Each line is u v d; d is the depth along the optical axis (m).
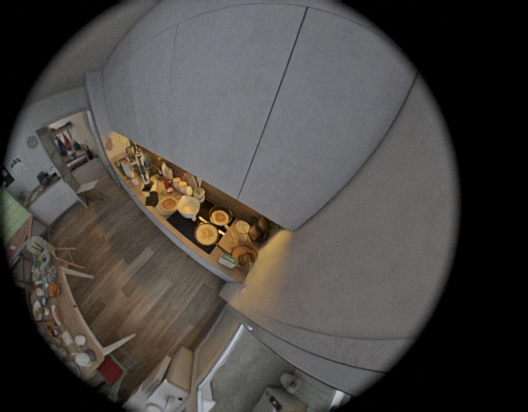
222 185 0.645
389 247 0.077
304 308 0.191
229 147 0.470
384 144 0.123
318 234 0.346
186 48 0.197
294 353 0.157
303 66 0.144
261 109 0.305
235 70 0.236
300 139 0.305
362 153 0.198
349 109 0.154
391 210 0.094
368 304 0.061
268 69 0.197
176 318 0.955
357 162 0.224
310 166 0.340
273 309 0.294
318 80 0.153
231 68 0.235
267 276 0.531
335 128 0.216
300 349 0.158
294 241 0.502
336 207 0.308
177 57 0.236
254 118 0.338
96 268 0.911
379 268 0.080
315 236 0.358
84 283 0.649
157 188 1.264
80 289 0.547
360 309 0.069
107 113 0.919
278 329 0.197
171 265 1.446
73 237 0.932
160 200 1.159
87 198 1.555
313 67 0.132
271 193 0.507
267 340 0.303
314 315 0.149
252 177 0.509
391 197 0.099
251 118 0.343
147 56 0.235
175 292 1.201
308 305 0.188
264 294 0.425
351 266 0.147
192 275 1.437
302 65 0.143
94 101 0.587
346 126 0.190
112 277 0.970
